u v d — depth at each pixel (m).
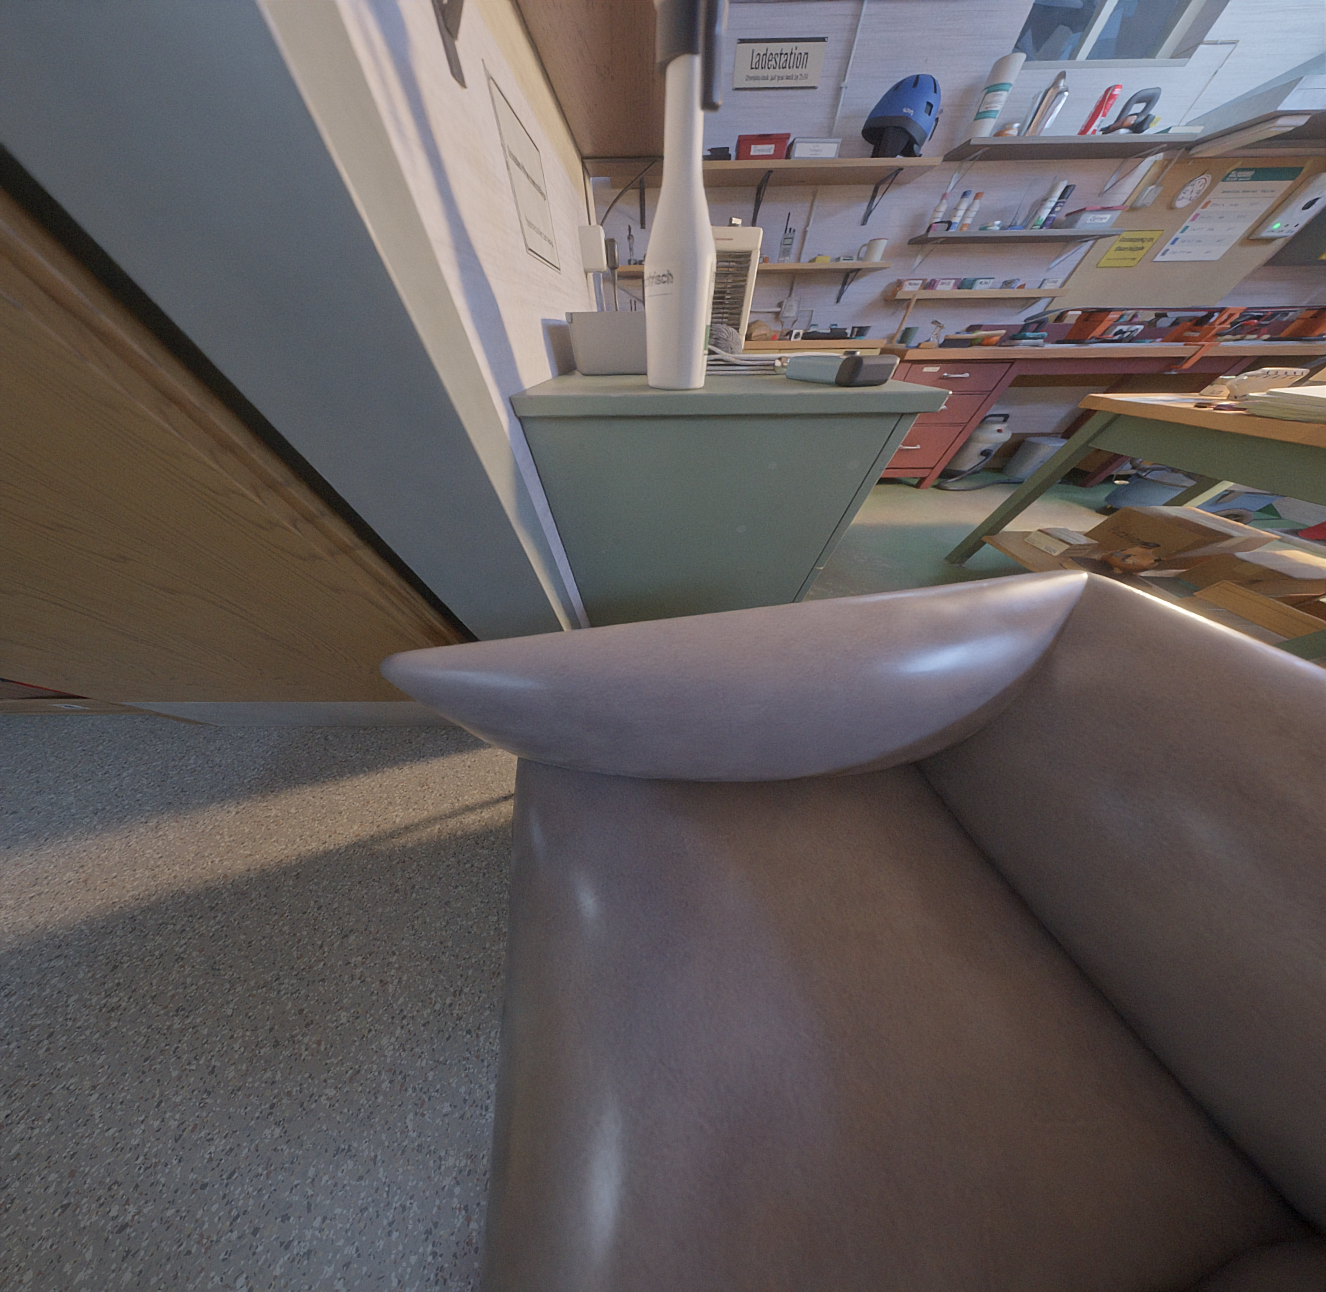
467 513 0.311
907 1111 0.212
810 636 0.271
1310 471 0.697
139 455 0.247
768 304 1.811
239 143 0.143
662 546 0.501
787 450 0.373
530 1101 0.235
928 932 0.274
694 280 0.266
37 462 0.252
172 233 0.165
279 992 0.546
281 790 0.792
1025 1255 0.185
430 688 0.247
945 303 1.807
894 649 0.273
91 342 0.199
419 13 0.205
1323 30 1.188
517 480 0.335
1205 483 1.205
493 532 0.331
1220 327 1.521
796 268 1.584
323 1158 0.435
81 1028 0.520
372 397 0.227
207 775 0.821
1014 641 0.288
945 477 2.454
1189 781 0.225
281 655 0.534
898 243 1.622
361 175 0.159
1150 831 0.228
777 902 0.287
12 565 0.351
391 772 0.822
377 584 0.401
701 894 0.295
